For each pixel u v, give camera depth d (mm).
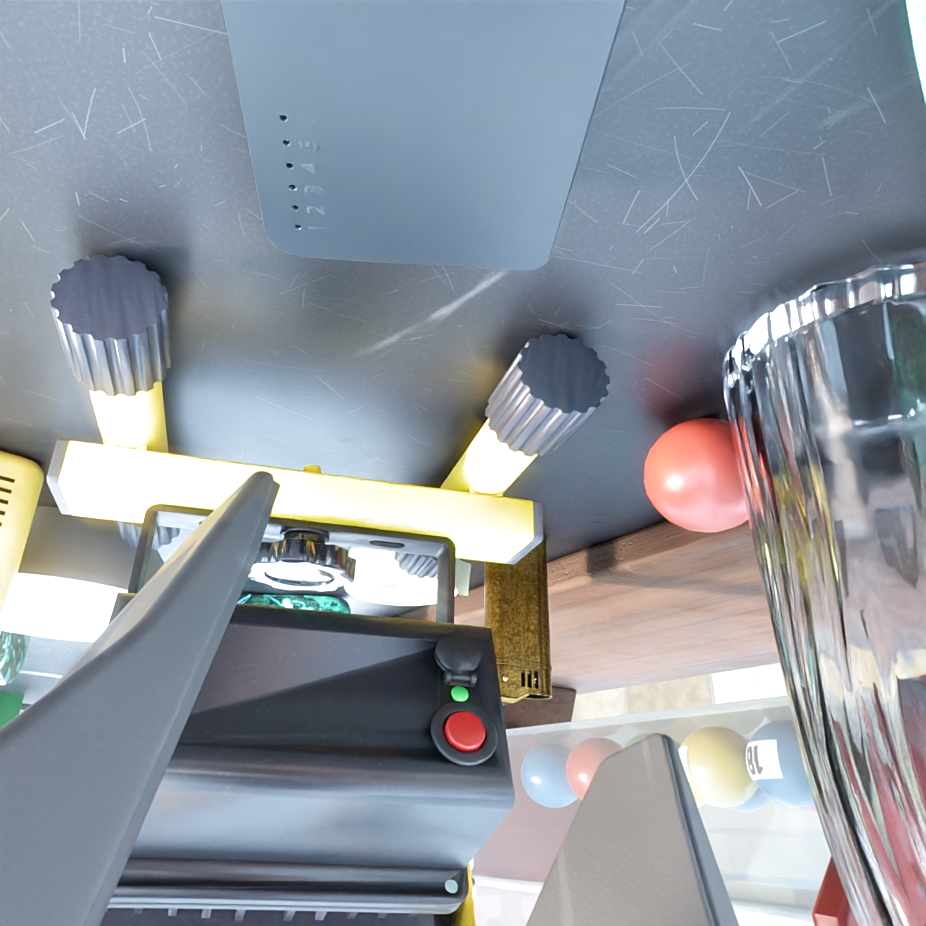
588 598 393
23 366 246
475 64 116
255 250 192
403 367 237
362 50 115
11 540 290
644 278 196
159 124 159
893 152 159
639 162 163
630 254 188
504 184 137
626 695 1743
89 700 58
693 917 96
